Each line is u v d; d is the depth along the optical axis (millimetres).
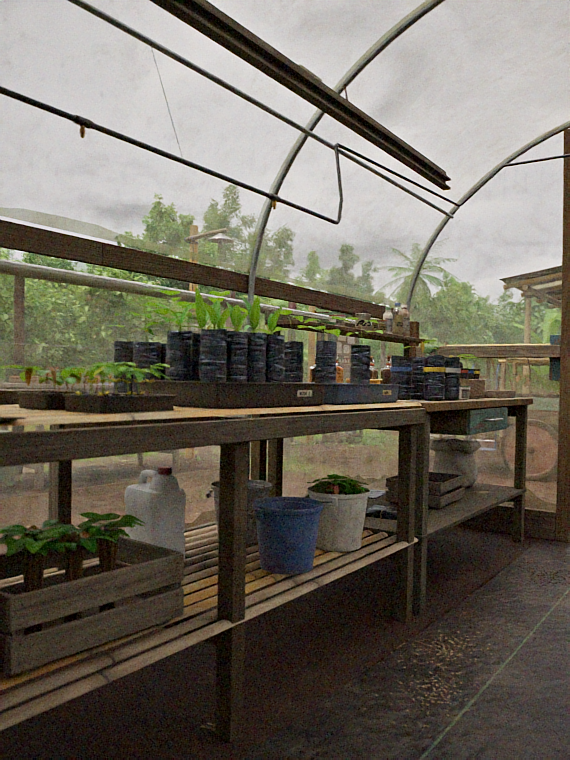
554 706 1725
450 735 1577
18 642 1197
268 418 1598
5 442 1027
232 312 1696
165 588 1555
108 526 1495
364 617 2382
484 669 1953
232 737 1534
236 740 1542
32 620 1219
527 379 8116
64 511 1937
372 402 2182
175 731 1575
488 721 1646
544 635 2226
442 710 1702
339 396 1986
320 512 1971
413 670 1942
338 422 1870
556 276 9609
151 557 1587
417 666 1970
